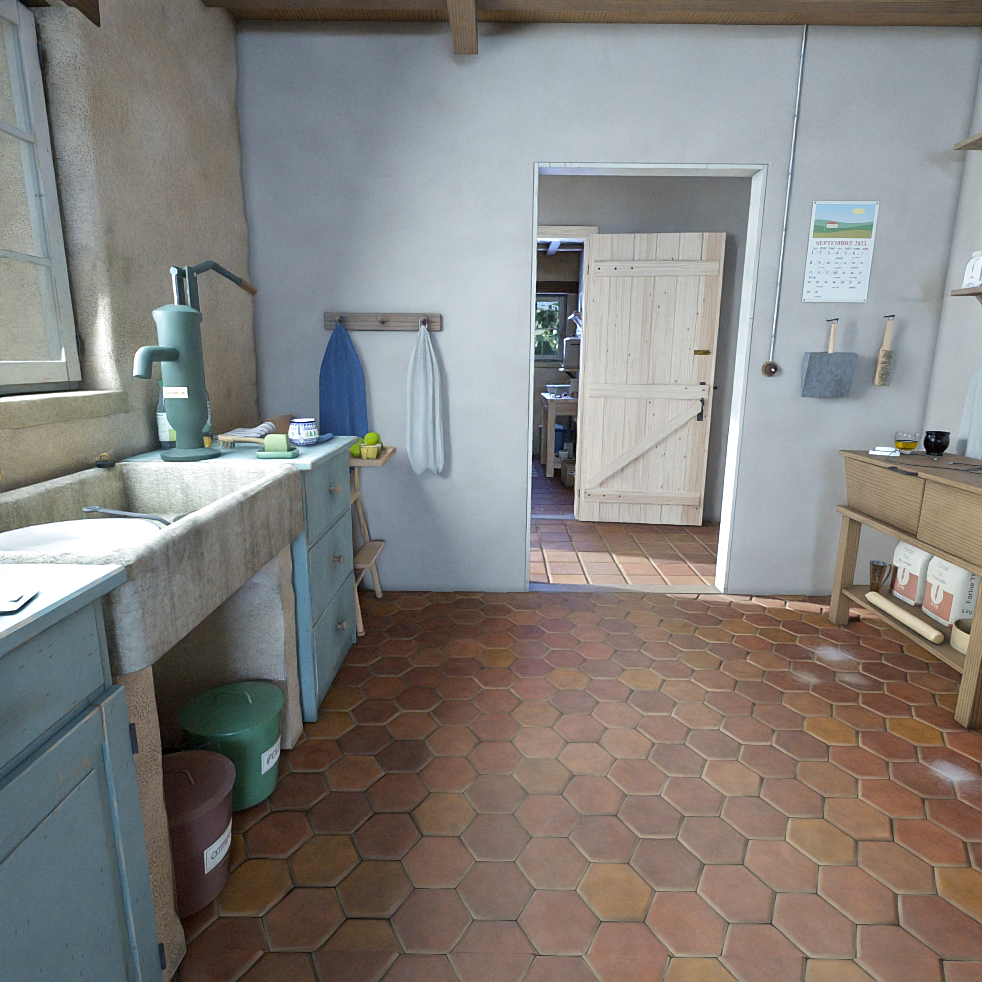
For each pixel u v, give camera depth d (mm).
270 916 1340
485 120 2740
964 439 2675
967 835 1589
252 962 1242
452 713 2110
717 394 4474
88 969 875
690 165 2774
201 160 2391
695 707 2162
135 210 1960
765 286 2887
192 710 1652
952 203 2806
